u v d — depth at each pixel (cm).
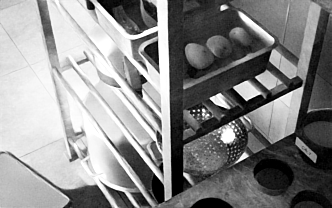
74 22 167.6
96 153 216.8
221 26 154.3
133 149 204.7
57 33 315.7
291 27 156.4
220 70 136.0
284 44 162.5
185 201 132.6
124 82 148.8
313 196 129.2
